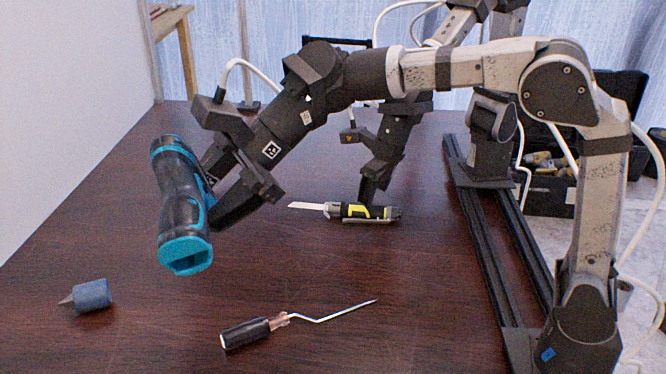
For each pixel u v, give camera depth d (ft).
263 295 2.723
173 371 2.297
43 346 2.407
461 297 2.743
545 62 1.495
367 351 2.415
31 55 3.076
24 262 2.917
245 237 3.158
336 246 3.100
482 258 2.901
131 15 4.400
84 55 3.666
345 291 2.763
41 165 3.211
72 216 3.314
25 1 3.006
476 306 2.687
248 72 4.705
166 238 1.535
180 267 1.636
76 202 3.455
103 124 3.977
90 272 2.854
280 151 1.915
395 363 2.359
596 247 1.795
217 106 1.750
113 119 4.138
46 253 2.989
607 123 1.575
